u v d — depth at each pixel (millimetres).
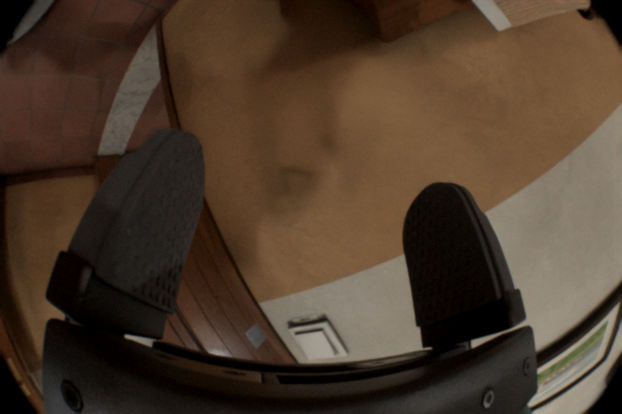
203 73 339
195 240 1241
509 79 151
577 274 123
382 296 261
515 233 179
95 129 668
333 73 245
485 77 167
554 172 142
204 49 333
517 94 151
